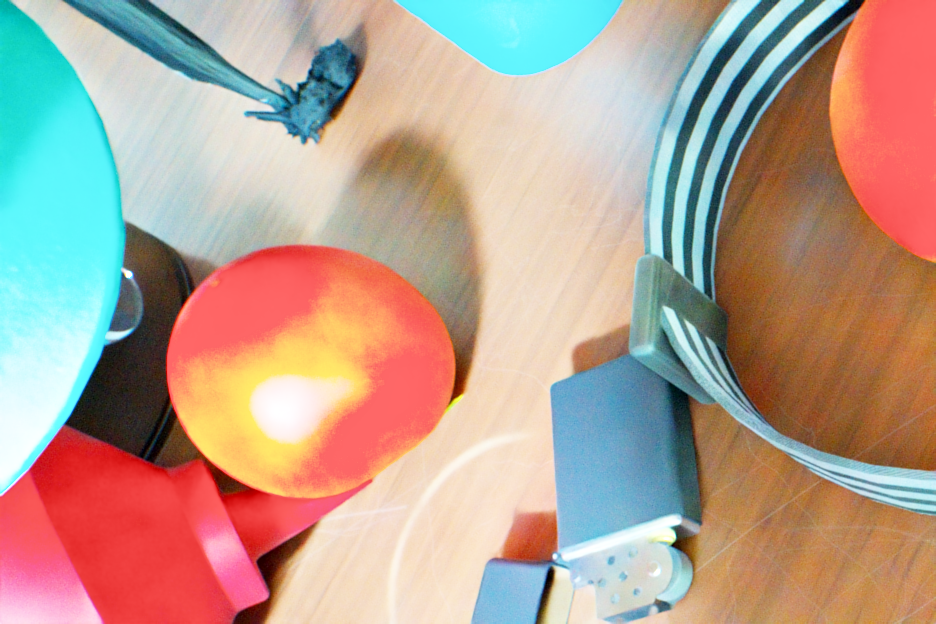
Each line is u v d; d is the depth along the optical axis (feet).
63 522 0.660
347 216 0.972
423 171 0.949
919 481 0.578
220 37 1.148
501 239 0.884
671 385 0.734
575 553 0.717
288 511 0.808
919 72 0.560
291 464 0.735
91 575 0.661
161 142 1.131
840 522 0.684
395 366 0.747
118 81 1.203
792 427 0.719
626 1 0.912
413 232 0.930
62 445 0.705
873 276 0.730
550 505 0.780
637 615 0.714
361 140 0.998
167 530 0.726
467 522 0.806
